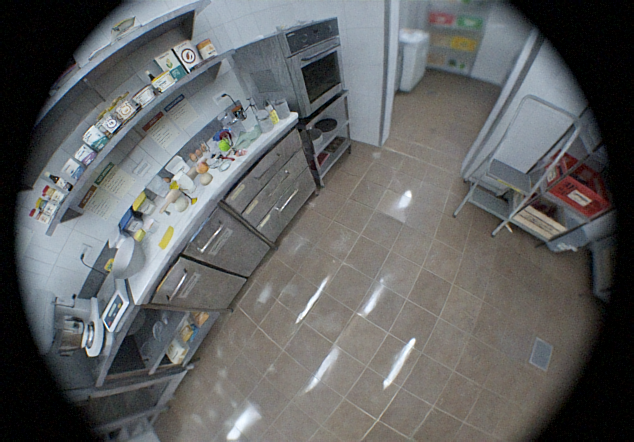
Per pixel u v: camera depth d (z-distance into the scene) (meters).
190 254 0.805
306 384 1.038
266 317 1.323
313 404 0.961
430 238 1.302
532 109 0.615
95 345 0.493
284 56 0.709
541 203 0.939
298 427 0.894
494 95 2.016
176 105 0.794
